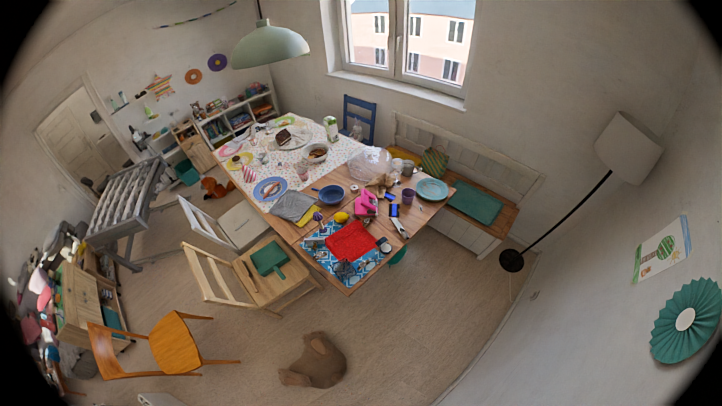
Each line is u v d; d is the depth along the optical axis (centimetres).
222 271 165.4
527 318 101.8
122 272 148.7
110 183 144.9
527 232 163.1
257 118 276.7
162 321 90.5
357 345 127.6
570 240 119.9
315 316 142.9
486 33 89.2
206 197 217.3
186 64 178.5
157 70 154.2
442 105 142.6
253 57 70.2
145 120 177.5
